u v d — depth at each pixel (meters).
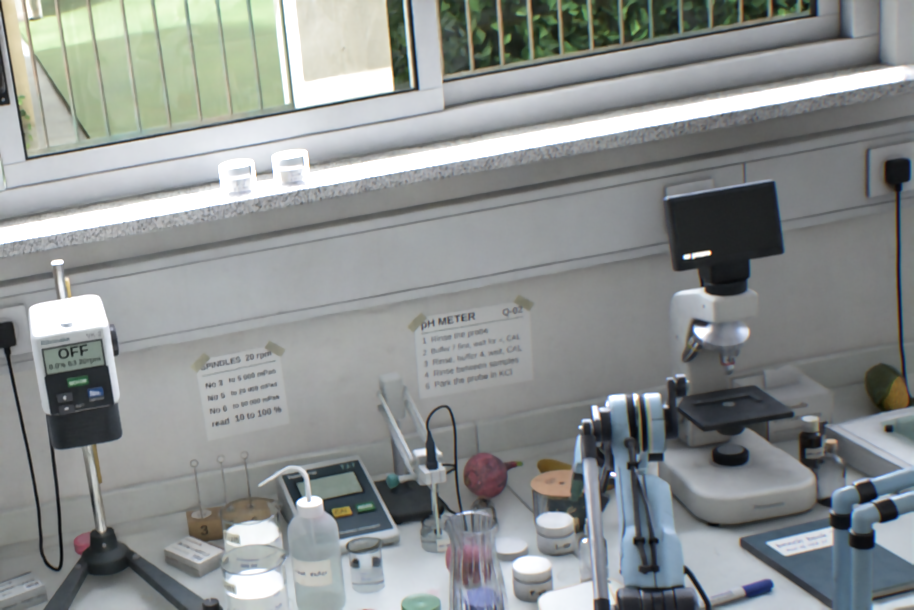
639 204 2.488
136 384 2.544
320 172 2.439
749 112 2.382
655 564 1.533
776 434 2.453
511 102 2.511
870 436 2.307
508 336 2.581
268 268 2.460
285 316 2.486
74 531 2.570
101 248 2.470
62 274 2.241
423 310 2.554
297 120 2.489
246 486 2.576
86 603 2.313
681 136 2.508
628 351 2.612
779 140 2.515
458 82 2.525
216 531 2.446
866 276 2.613
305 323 2.541
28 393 2.530
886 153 2.494
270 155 2.498
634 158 2.512
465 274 2.495
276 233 2.469
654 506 1.579
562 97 2.516
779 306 2.614
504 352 2.589
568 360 2.606
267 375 2.560
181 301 2.462
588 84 2.528
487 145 2.428
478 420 2.599
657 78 2.522
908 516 2.156
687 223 2.178
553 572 2.169
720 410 2.254
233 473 2.566
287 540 2.408
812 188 2.509
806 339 2.637
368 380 2.582
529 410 2.626
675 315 2.333
